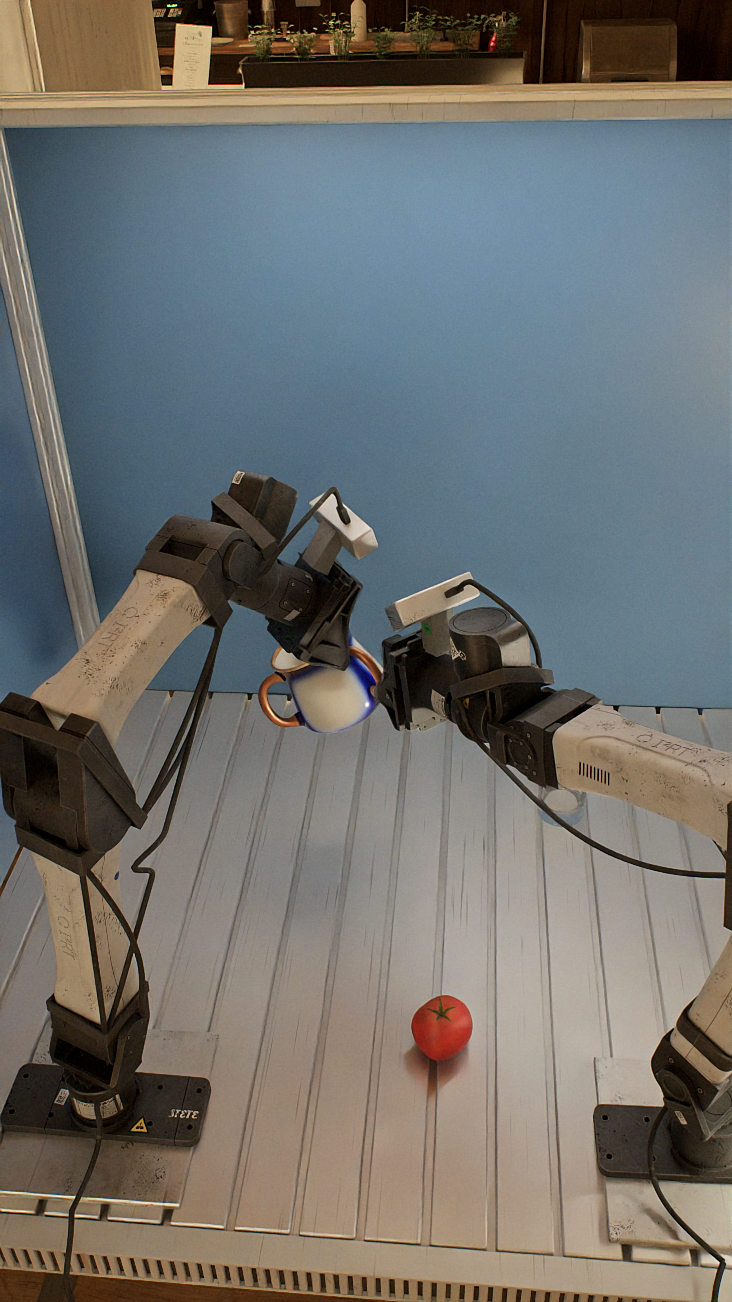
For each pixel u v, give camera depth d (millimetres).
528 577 1541
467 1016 1165
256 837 1469
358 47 6285
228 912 1351
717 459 1417
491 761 1577
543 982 1270
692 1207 1036
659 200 1247
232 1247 1031
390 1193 1064
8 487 1382
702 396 1371
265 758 1578
